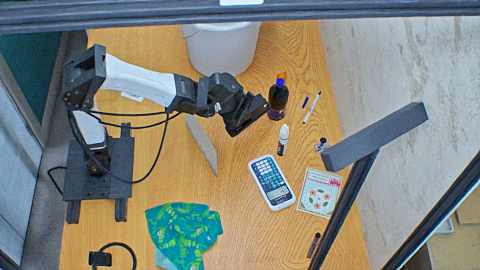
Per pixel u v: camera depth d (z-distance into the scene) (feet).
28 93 7.522
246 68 5.335
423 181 3.043
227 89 3.807
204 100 3.828
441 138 2.769
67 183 4.508
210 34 4.653
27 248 7.203
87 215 4.466
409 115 2.213
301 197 4.570
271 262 4.241
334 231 3.112
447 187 2.718
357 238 4.361
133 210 4.497
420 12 1.397
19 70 7.181
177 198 4.566
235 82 3.918
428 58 2.885
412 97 3.156
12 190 6.857
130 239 4.345
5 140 6.683
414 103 2.267
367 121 4.125
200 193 4.596
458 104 2.549
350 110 4.624
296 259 4.256
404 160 3.344
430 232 2.946
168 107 3.809
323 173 4.704
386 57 3.594
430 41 2.844
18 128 7.118
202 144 4.654
